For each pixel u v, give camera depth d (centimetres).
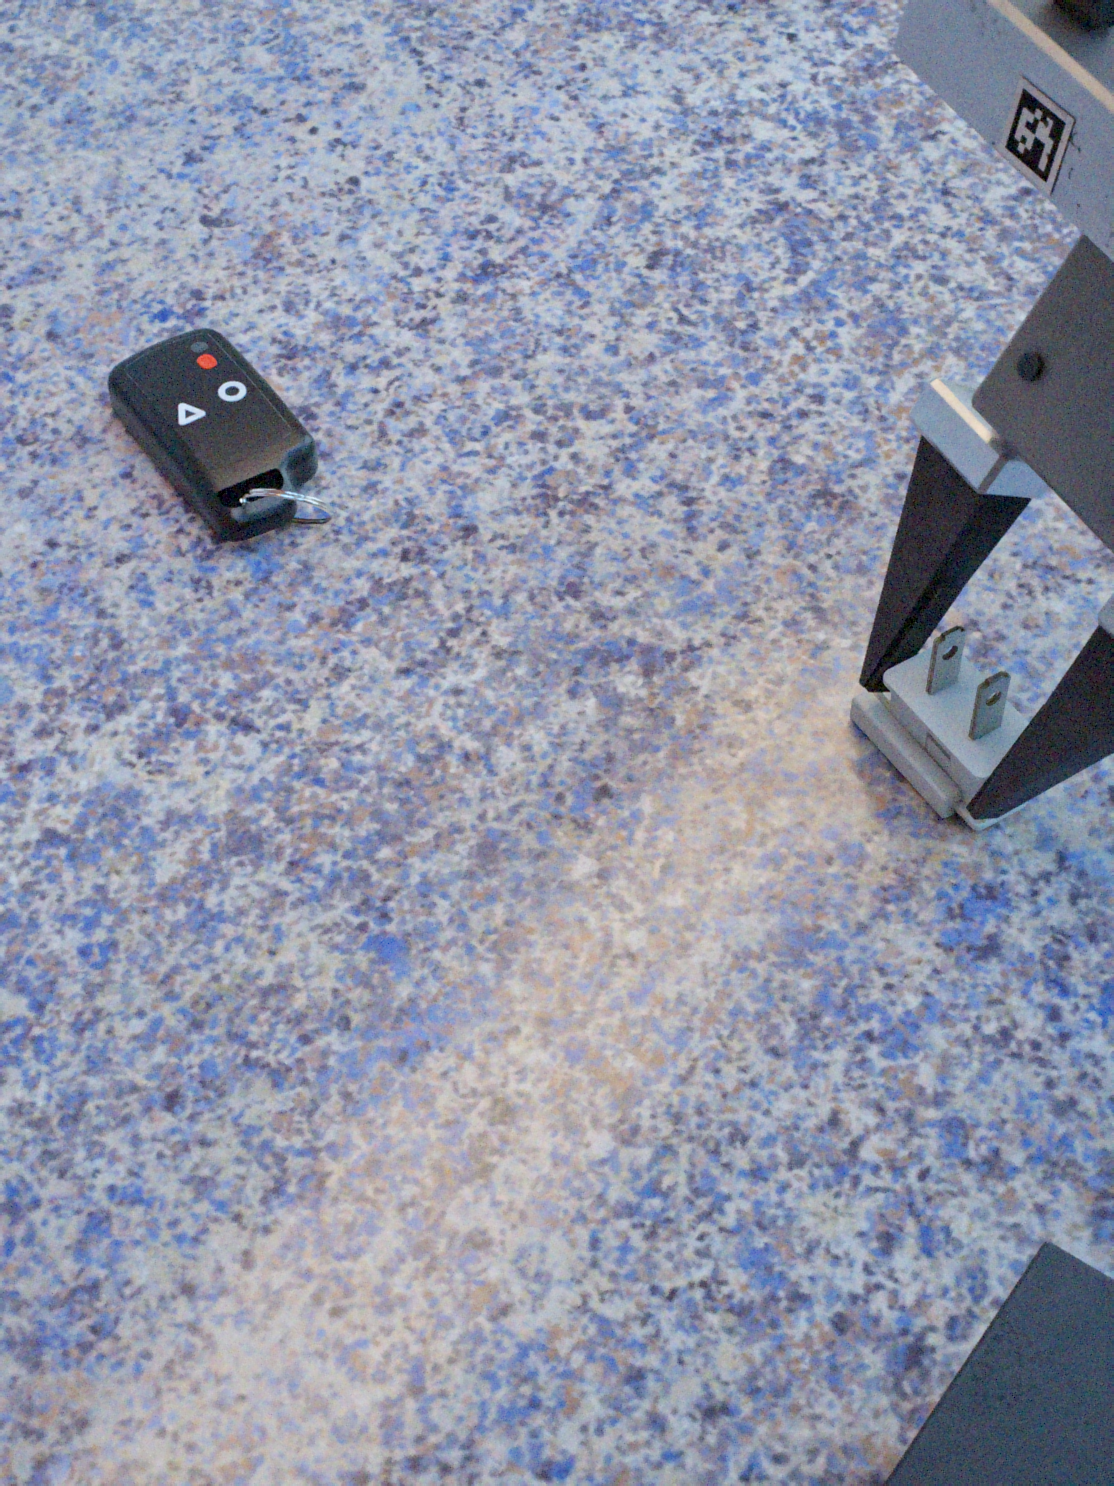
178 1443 49.5
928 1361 50.4
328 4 78.6
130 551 64.3
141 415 65.3
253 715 60.9
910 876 57.7
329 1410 49.9
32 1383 50.3
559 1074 54.6
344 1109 54.1
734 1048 54.9
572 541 64.3
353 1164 53.3
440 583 63.5
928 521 57.2
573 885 57.7
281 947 56.7
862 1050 54.9
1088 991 55.8
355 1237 52.2
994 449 55.3
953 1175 53.0
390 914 57.2
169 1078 54.6
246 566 63.9
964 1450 44.4
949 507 56.7
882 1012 55.5
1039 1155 53.2
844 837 58.4
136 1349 50.7
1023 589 63.2
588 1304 51.2
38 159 74.0
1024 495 56.6
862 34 77.3
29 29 77.9
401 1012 55.6
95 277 70.8
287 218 72.3
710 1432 49.5
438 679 61.5
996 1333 45.7
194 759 60.1
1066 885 57.5
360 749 60.2
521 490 65.5
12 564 64.0
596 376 68.1
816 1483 48.9
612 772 59.7
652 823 58.8
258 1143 53.6
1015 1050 54.8
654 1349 50.6
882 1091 54.2
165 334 69.3
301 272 70.8
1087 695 54.1
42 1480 49.1
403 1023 55.4
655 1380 50.2
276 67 76.6
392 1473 49.1
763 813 58.9
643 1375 50.3
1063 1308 46.0
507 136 74.5
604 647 62.1
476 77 76.2
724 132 74.5
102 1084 54.6
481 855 58.2
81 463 66.3
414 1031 55.3
